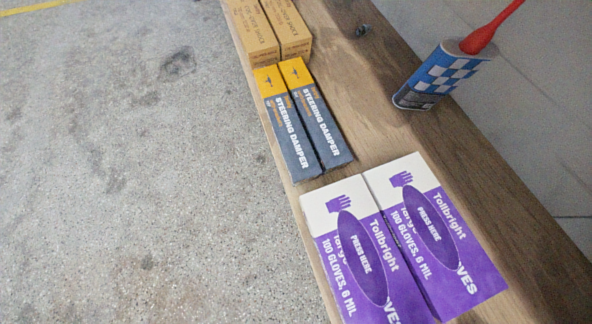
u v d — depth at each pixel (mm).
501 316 311
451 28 465
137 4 942
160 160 627
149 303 480
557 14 312
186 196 583
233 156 635
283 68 444
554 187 381
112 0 953
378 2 650
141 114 695
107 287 492
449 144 431
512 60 380
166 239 537
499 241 354
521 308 315
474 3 408
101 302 480
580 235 368
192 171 614
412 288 271
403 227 302
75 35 853
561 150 356
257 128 676
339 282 273
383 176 334
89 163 622
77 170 612
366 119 455
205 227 549
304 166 352
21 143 647
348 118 456
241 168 619
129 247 528
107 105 710
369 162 413
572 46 308
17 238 535
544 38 333
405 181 331
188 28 877
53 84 746
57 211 563
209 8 934
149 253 523
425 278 276
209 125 680
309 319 470
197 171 614
